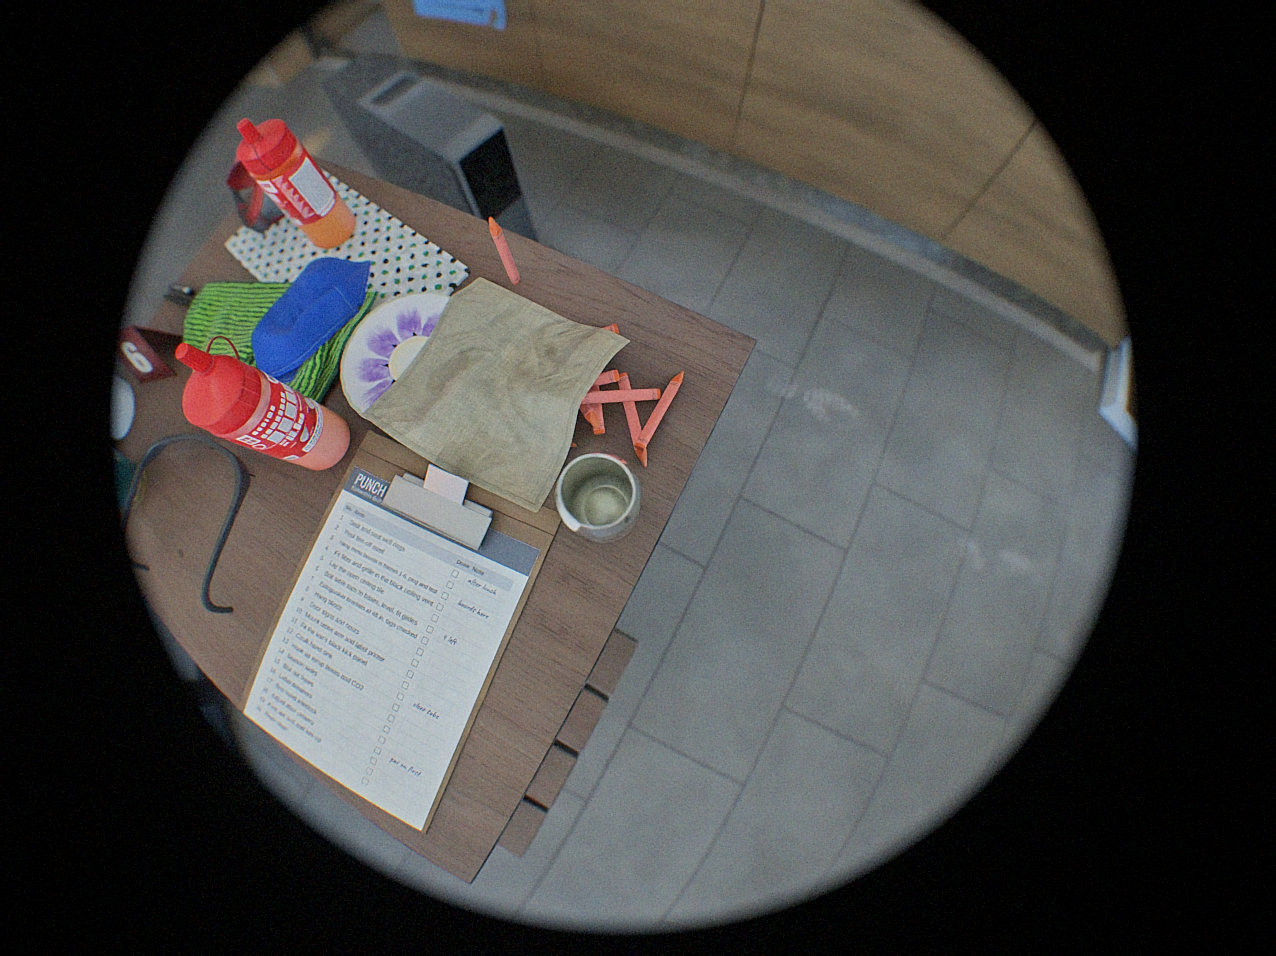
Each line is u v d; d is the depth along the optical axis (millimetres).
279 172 410
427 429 439
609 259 1376
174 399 478
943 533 1102
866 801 912
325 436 413
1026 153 879
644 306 499
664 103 1309
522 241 530
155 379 484
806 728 973
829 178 1264
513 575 410
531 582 408
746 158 1349
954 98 882
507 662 390
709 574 1088
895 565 1082
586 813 926
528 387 442
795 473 1161
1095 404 1201
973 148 959
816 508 1132
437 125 918
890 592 1062
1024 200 986
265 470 448
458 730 369
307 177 439
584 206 1443
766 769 948
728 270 1356
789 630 1044
